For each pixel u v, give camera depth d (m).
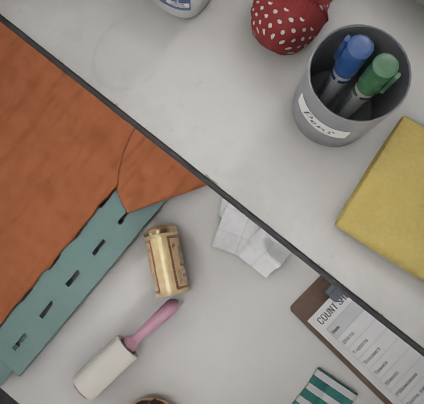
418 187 0.501
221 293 0.939
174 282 0.859
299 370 0.924
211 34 0.535
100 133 0.942
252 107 0.526
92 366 0.880
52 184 0.932
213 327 0.932
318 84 0.525
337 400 0.913
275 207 0.515
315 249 0.510
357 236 0.498
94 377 0.873
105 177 0.933
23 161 0.934
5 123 0.943
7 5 0.538
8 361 0.902
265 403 0.917
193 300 0.938
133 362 0.925
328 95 0.482
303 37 0.491
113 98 0.527
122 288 0.940
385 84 0.410
